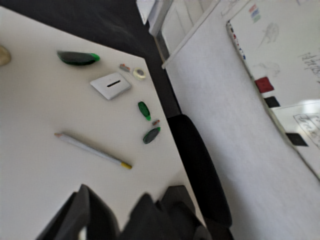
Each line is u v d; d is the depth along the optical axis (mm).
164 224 53
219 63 1010
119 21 1341
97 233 77
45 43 198
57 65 197
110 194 186
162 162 288
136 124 270
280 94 747
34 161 145
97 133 201
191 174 379
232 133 1055
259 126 878
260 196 1015
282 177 864
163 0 1434
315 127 688
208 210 333
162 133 327
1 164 133
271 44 737
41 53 189
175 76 1546
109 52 288
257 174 980
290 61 696
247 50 827
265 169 926
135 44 1420
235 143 1055
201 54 1139
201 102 1267
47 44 199
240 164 1070
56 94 181
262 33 759
